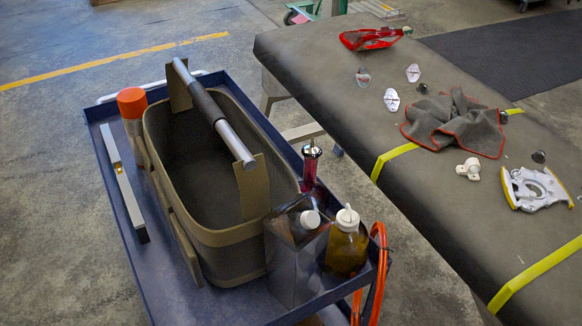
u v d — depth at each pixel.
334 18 1.365
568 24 3.360
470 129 0.859
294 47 1.199
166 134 0.962
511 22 3.300
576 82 2.615
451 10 3.452
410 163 0.839
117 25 3.121
